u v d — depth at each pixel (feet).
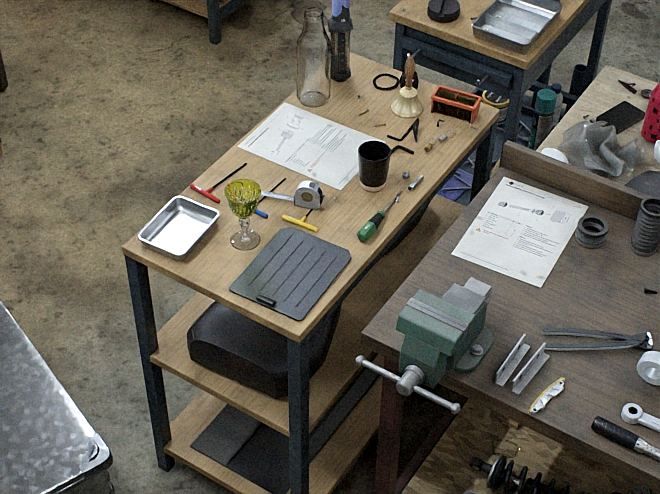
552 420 7.309
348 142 9.322
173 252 8.287
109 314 11.786
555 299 8.044
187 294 11.993
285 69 14.770
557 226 8.557
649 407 7.389
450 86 14.550
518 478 9.575
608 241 8.457
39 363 9.847
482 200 8.757
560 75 14.736
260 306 8.060
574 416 7.333
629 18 15.663
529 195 8.796
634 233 8.306
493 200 8.752
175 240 8.501
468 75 10.817
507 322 7.889
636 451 7.148
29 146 13.646
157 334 9.432
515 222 8.584
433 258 8.316
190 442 10.200
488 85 10.756
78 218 12.784
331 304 8.147
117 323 11.701
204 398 10.545
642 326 7.875
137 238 8.526
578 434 7.234
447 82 14.609
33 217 12.789
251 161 9.152
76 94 14.361
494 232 8.506
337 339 9.413
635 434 7.130
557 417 7.326
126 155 13.548
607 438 7.215
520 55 10.310
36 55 14.932
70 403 9.551
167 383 11.164
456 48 10.701
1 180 13.217
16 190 13.099
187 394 11.073
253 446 10.173
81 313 11.792
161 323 11.707
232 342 8.906
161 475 10.422
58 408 9.513
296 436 8.746
